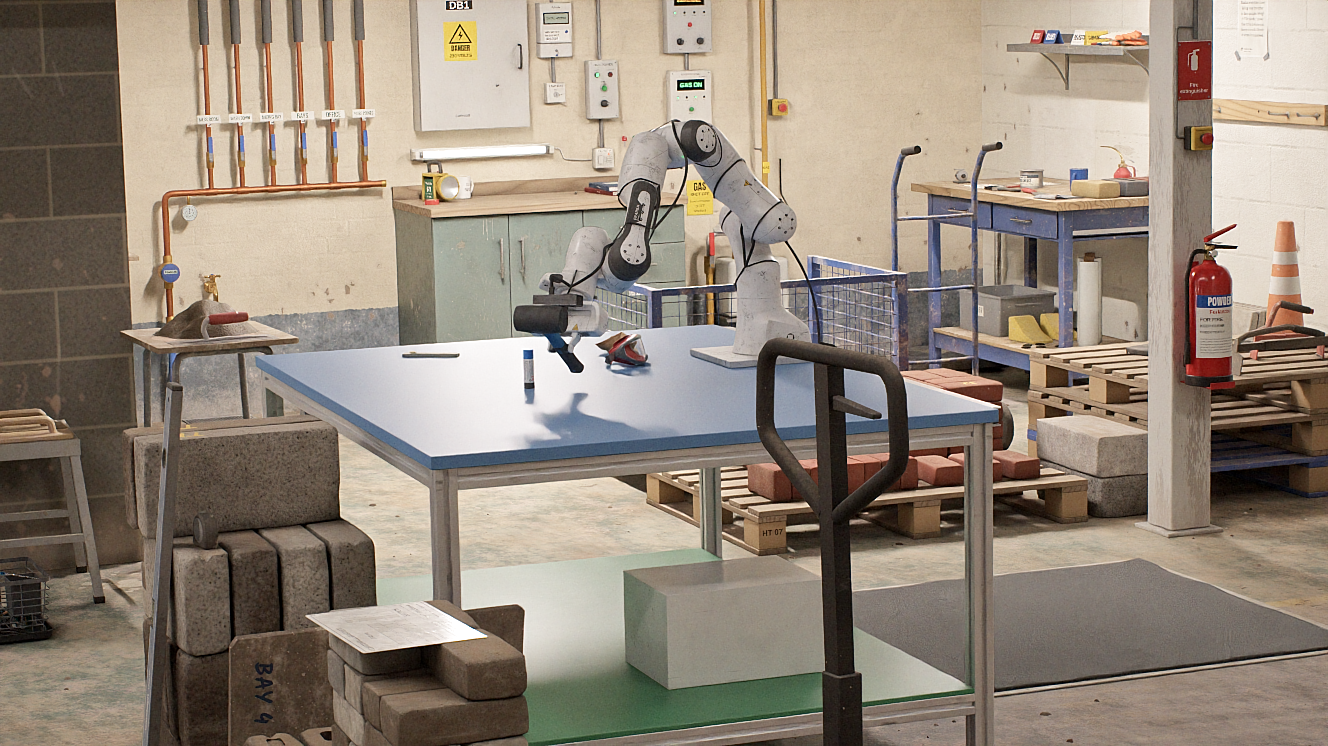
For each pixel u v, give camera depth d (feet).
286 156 38.475
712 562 21.134
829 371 14.385
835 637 14.617
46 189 28.060
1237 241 36.001
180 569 18.823
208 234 38.210
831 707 14.703
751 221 22.235
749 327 22.487
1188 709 22.172
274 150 38.064
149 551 19.866
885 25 41.599
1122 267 38.786
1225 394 32.630
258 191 38.119
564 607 22.894
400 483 33.104
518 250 37.901
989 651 20.000
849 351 14.239
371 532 30.159
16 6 27.721
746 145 41.011
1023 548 28.533
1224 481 32.010
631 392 20.955
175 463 18.970
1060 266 36.572
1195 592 26.207
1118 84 38.525
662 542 29.261
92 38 28.038
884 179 41.918
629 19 40.083
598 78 39.811
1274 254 32.911
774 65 40.957
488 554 28.849
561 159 39.971
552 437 18.955
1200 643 24.257
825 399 14.426
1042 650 24.138
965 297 39.957
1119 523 29.713
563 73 39.816
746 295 22.475
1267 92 35.105
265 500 19.654
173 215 37.998
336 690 14.958
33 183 28.004
